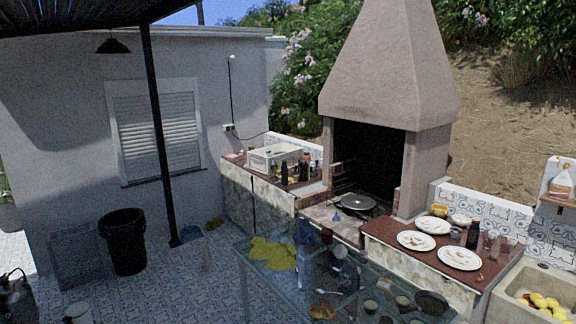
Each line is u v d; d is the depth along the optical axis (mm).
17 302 2458
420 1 2539
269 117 5266
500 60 3591
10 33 2506
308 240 2543
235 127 4406
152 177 3865
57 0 1924
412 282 2058
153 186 3886
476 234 2055
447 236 2264
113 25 2937
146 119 3634
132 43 3385
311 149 3855
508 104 3080
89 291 3118
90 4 2171
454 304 1850
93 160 3412
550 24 2967
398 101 2387
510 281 1898
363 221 2831
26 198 3115
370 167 3363
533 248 2104
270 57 5524
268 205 3466
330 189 3275
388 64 2475
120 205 3695
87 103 3257
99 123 3367
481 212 2338
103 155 3462
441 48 2593
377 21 2580
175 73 3737
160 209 4008
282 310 2846
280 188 3232
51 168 3190
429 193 2677
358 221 2826
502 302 1774
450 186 2584
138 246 3326
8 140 2926
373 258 2321
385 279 2067
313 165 3438
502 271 1903
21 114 2943
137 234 3291
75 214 3422
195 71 3879
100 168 3473
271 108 5274
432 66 2455
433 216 2540
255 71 4396
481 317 1850
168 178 3649
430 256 2038
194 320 2748
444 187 2567
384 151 3172
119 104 3425
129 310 2869
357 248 2486
